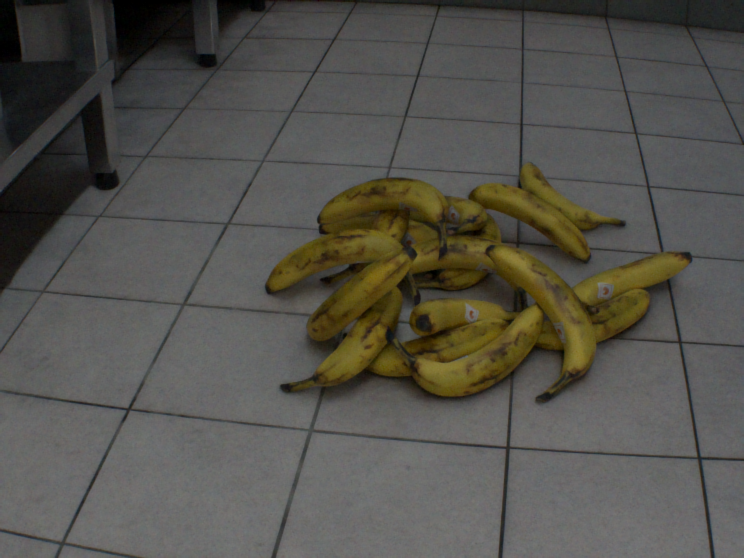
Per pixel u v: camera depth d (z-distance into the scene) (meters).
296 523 0.852
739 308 1.135
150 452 0.929
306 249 1.133
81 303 1.152
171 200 1.377
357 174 1.440
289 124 1.602
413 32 2.020
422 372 0.981
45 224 1.324
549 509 0.862
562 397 1.000
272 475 0.905
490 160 1.480
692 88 1.770
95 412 0.979
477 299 1.157
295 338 1.093
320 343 1.085
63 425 0.959
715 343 1.076
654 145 1.538
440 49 1.924
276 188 1.404
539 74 1.807
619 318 1.066
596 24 2.098
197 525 0.846
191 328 1.109
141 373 1.037
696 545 0.813
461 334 1.033
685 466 0.903
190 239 1.282
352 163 1.472
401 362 1.010
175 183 1.423
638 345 1.075
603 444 0.936
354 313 1.005
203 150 1.520
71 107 1.212
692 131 1.592
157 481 0.894
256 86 1.756
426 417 0.977
